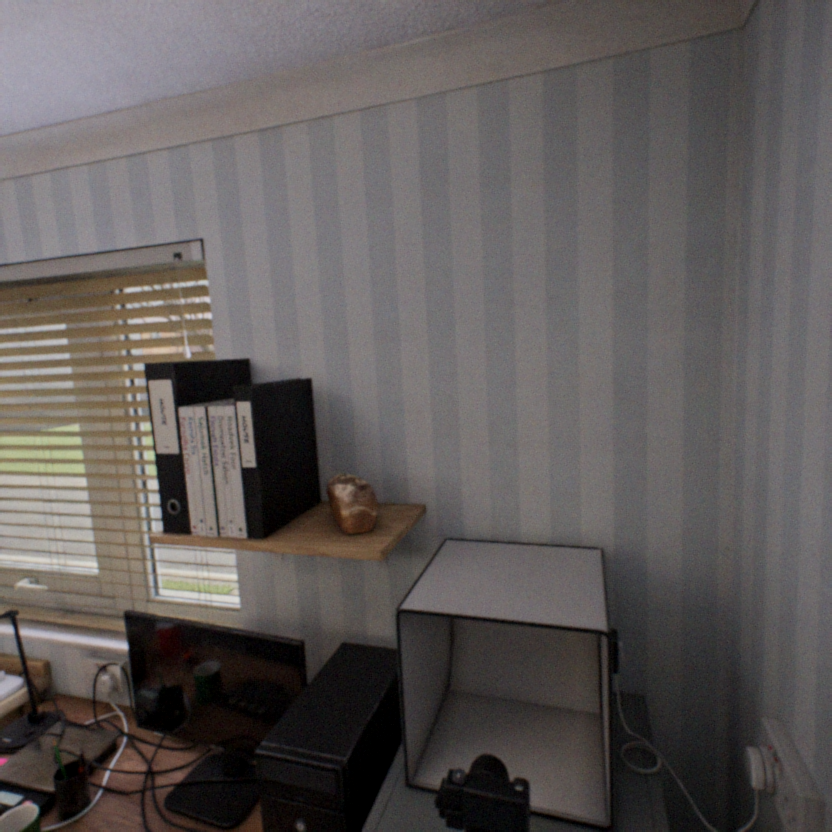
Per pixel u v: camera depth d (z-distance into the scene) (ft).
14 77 3.721
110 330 5.001
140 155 4.507
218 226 4.375
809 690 2.320
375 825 2.858
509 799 2.337
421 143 3.789
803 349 2.317
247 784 4.279
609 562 3.788
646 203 3.413
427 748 3.355
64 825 4.064
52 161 4.753
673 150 3.330
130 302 4.953
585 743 3.333
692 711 3.757
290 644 3.830
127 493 5.578
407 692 3.072
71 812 4.109
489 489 3.982
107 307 5.325
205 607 5.511
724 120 3.231
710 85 3.229
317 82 3.842
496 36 3.419
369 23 3.284
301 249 4.180
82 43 3.363
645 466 3.628
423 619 3.388
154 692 4.426
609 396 3.637
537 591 3.089
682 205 3.355
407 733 3.064
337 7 3.121
